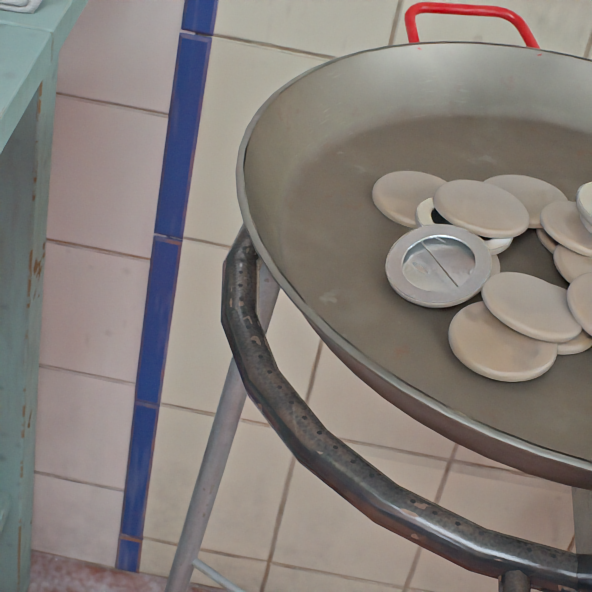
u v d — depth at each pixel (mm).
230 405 952
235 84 1055
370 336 658
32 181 1015
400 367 643
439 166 800
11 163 1006
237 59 1041
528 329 655
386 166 789
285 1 1006
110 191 1131
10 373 1142
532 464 577
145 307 1202
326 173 771
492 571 604
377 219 742
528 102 867
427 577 1396
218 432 973
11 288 1082
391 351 652
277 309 1192
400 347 655
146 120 1084
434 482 1307
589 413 640
